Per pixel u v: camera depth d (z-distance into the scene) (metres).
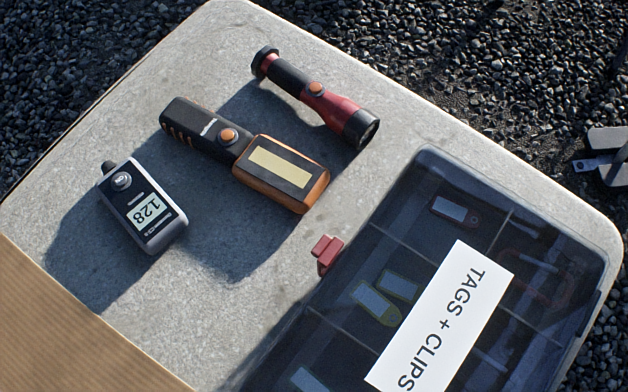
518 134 1.450
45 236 0.550
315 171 0.544
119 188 0.540
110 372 0.484
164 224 0.524
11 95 1.570
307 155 0.582
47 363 0.487
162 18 1.687
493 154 0.577
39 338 0.498
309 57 0.640
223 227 0.549
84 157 0.591
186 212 0.558
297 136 0.593
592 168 1.391
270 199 0.561
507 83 1.541
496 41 1.610
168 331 0.505
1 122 1.532
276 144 0.558
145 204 0.533
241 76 0.631
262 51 0.598
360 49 1.599
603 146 1.381
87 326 0.504
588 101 1.500
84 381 0.480
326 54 0.642
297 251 0.536
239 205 0.559
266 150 0.556
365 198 0.559
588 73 1.551
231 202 0.561
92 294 0.522
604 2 1.699
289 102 0.613
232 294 0.519
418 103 0.608
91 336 0.499
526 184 0.561
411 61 1.572
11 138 1.499
